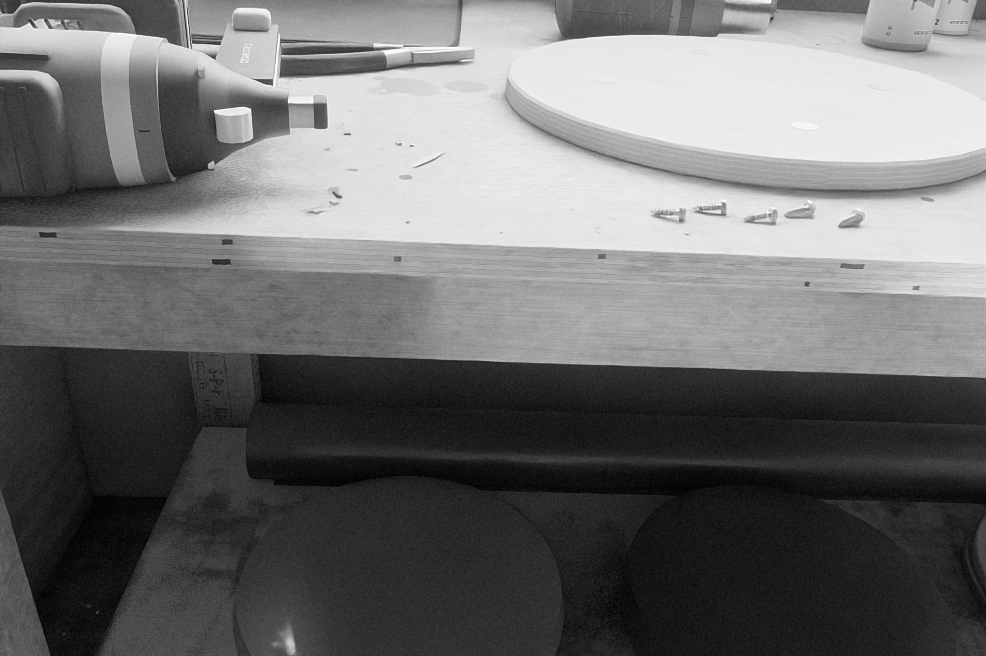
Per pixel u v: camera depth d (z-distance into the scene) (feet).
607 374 4.483
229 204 1.429
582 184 1.604
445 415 3.843
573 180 1.620
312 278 1.614
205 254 1.342
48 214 1.355
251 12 1.960
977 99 2.102
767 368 1.737
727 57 2.374
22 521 3.973
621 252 1.356
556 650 3.068
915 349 1.722
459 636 2.909
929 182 1.682
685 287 1.641
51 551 4.274
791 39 2.973
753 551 3.327
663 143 1.669
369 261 1.354
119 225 1.334
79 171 1.374
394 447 3.748
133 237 1.325
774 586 3.173
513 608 3.034
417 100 2.046
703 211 1.517
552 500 3.884
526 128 1.895
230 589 3.335
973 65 2.747
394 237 1.350
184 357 4.375
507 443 3.775
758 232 1.444
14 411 3.866
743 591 3.145
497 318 1.666
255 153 1.658
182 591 3.314
